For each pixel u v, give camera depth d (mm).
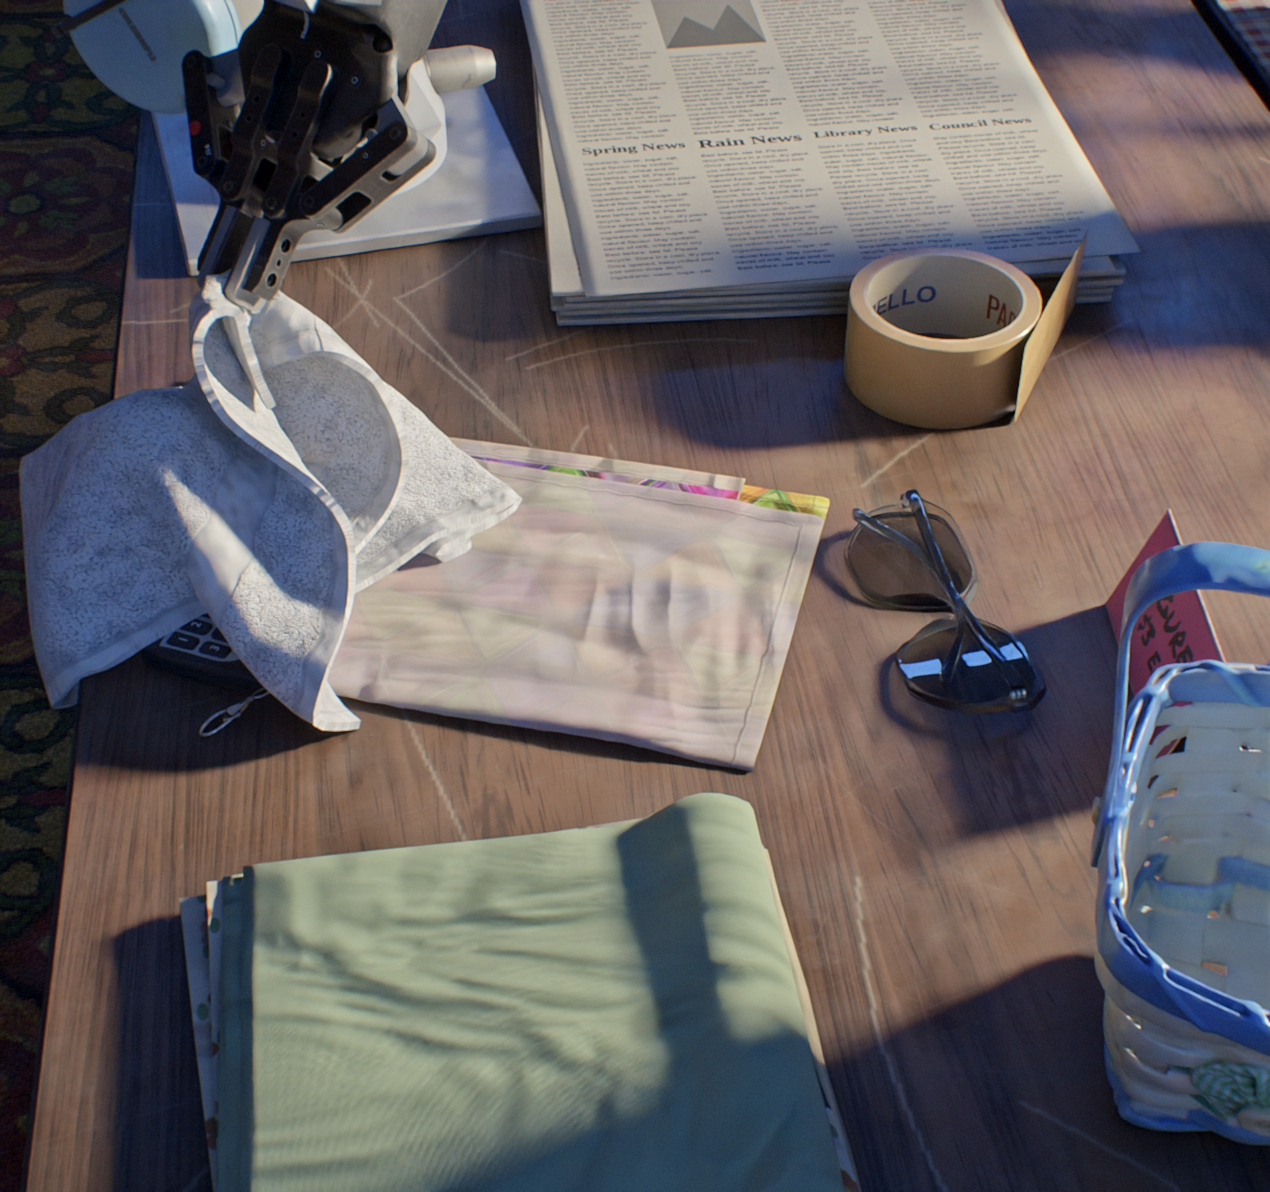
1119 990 693
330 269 1194
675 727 911
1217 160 1281
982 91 1295
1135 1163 754
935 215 1188
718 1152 731
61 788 1915
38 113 2850
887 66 1320
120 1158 756
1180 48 1389
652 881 825
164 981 815
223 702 930
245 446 960
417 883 828
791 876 854
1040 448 1067
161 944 829
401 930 811
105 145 2787
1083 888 849
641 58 1329
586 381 1112
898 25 1361
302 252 1195
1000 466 1056
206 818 879
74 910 842
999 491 1041
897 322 1136
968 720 921
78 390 2376
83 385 2383
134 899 846
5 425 2327
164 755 906
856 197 1203
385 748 909
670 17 1371
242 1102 753
